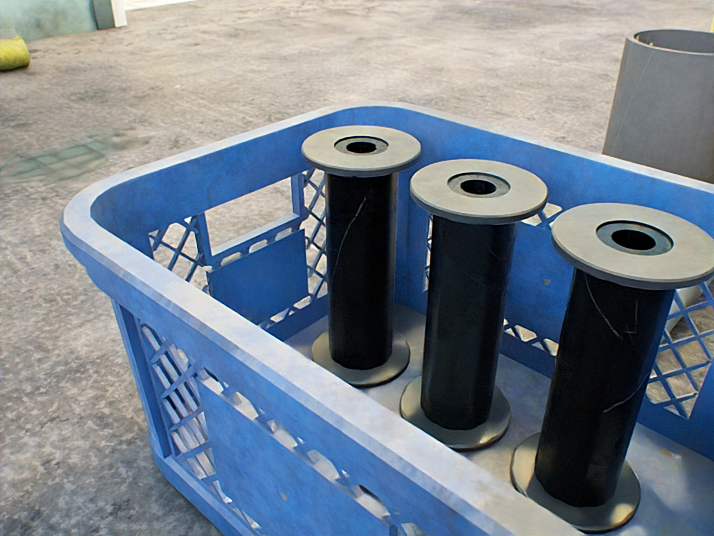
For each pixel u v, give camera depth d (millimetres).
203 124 1052
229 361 261
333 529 290
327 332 549
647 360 344
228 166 446
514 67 1372
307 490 292
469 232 374
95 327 583
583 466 382
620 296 321
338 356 510
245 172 459
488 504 193
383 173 409
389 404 484
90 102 1147
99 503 421
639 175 407
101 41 1557
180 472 411
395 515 250
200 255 452
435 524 217
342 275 467
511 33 1662
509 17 1846
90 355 549
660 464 436
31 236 727
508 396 492
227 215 774
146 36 1606
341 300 479
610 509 398
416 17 1838
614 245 326
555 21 1800
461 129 485
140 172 403
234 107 1128
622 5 2025
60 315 598
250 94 1194
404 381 506
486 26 1736
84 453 457
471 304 399
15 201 803
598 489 391
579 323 345
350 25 1736
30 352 552
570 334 355
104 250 320
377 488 234
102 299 621
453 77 1302
